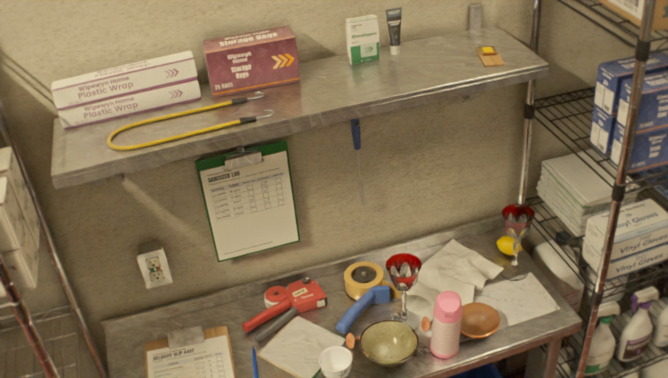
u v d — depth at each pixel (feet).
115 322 6.153
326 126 5.771
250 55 4.920
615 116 5.288
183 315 6.335
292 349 5.905
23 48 4.686
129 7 4.785
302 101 4.889
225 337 6.067
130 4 4.776
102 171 4.471
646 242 5.790
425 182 6.503
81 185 5.415
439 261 6.667
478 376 7.706
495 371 7.349
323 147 5.945
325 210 6.316
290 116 4.730
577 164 6.650
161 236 5.917
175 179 5.662
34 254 4.271
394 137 6.117
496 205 6.956
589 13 6.039
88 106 4.794
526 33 5.950
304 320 6.172
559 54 6.184
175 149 4.557
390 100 4.873
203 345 6.005
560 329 5.872
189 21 4.985
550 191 6.733
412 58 5.326
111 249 5.827
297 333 6.051
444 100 5.996
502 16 5.782
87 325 6.061
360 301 6.127
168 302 6.327
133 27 4.874
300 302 6.201
